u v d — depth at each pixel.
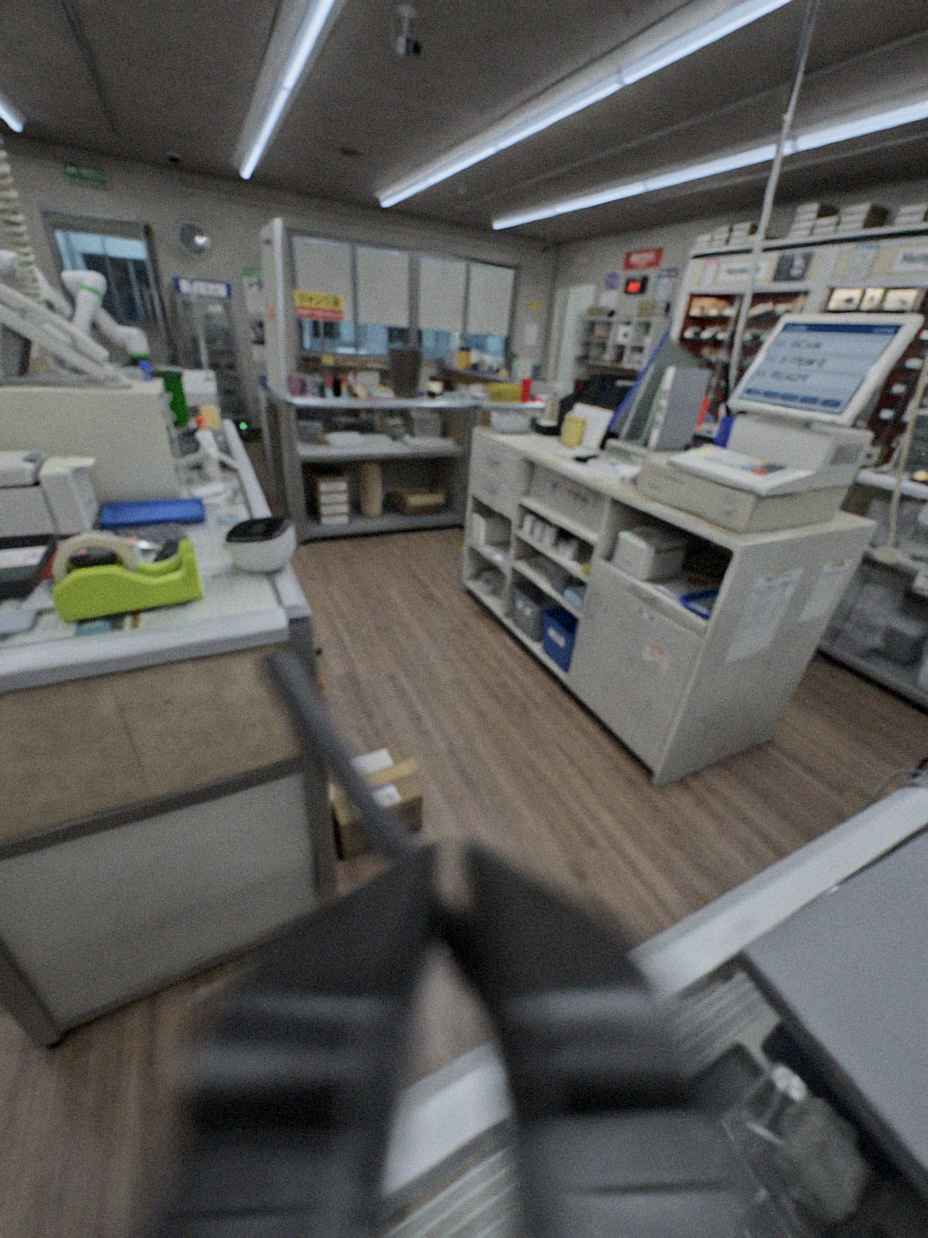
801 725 2.083
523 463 2.141
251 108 3.281
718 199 4.363
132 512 1.133
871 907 0.424
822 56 2.220
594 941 0.071
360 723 1.888
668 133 3.070
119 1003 1.035
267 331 3.083
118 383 1.171
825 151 3.203
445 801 1.606
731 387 1.760
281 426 3.336
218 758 0.873
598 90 2.505
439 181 4.541
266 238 2.775
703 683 1.527
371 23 2.259
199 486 1.378
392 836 0.131
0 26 2.623
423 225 6.069
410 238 6.070
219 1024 0.056
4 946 0.857
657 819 1.610
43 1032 0.973
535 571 2.281
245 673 0.819
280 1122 0.052
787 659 1.718
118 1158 0.894
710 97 2.643
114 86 3.199
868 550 2.291
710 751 1.790
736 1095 0.569
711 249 4.453
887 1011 0.357
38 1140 0.907
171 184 4.948
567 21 2.120
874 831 0.521
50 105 3.640
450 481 3.911
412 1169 0.288
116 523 1.042
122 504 1.146
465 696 2.076
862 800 1.752
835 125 2.759
